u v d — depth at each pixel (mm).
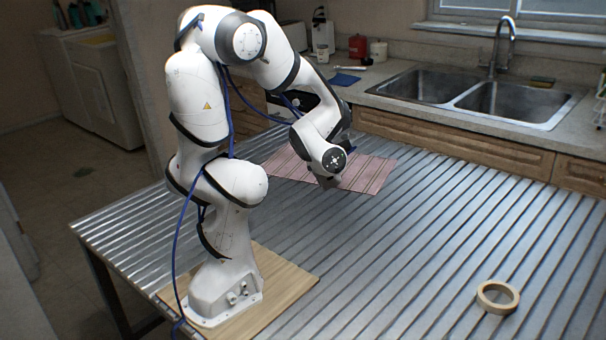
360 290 1165
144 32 2571
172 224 1492
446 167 1678
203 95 875
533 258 1216
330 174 1157
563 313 1048
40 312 1752
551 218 1368
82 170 3651
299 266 1275
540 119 2026
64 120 4705
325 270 1239
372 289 1162
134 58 2559
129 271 1299
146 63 2634
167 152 2918
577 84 1984
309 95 2297
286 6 3009
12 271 1628
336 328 1061
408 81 2335
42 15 4429
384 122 2065
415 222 1400
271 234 1401
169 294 1190
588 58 1932
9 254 1604
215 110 904
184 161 960
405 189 1567
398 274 1220
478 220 1382
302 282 1191
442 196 1512
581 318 1032
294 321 1090
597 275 1144
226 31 818
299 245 1343
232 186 958
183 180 995
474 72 2236
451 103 1907
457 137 1842
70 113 4504
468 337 1023
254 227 1442
